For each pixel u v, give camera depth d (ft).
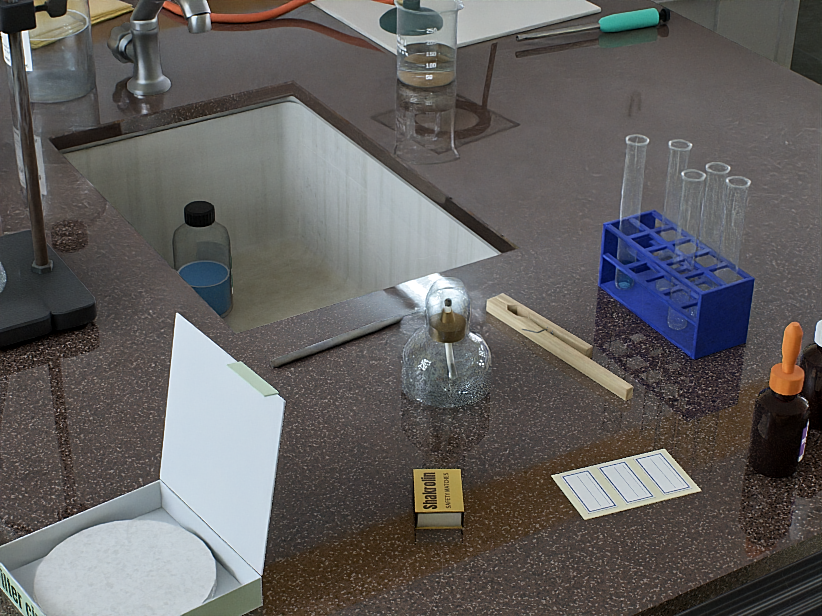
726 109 6.164
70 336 4.776
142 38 6.140
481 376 4.621
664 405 4.509
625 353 4.729
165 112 6.112
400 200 5.870
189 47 6.619
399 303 4.951
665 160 5.793
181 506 3.999
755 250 5.250
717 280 4.659
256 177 6.472
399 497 4.151
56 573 3.823
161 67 6.445
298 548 3.978
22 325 4.686
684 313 4.694
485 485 4.197
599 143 5.905
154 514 4.077
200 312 4.896
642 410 4.487
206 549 3.901
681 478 4.220
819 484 4.214
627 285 5.030
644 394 4.553
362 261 6.256
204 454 3.870
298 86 6.316
